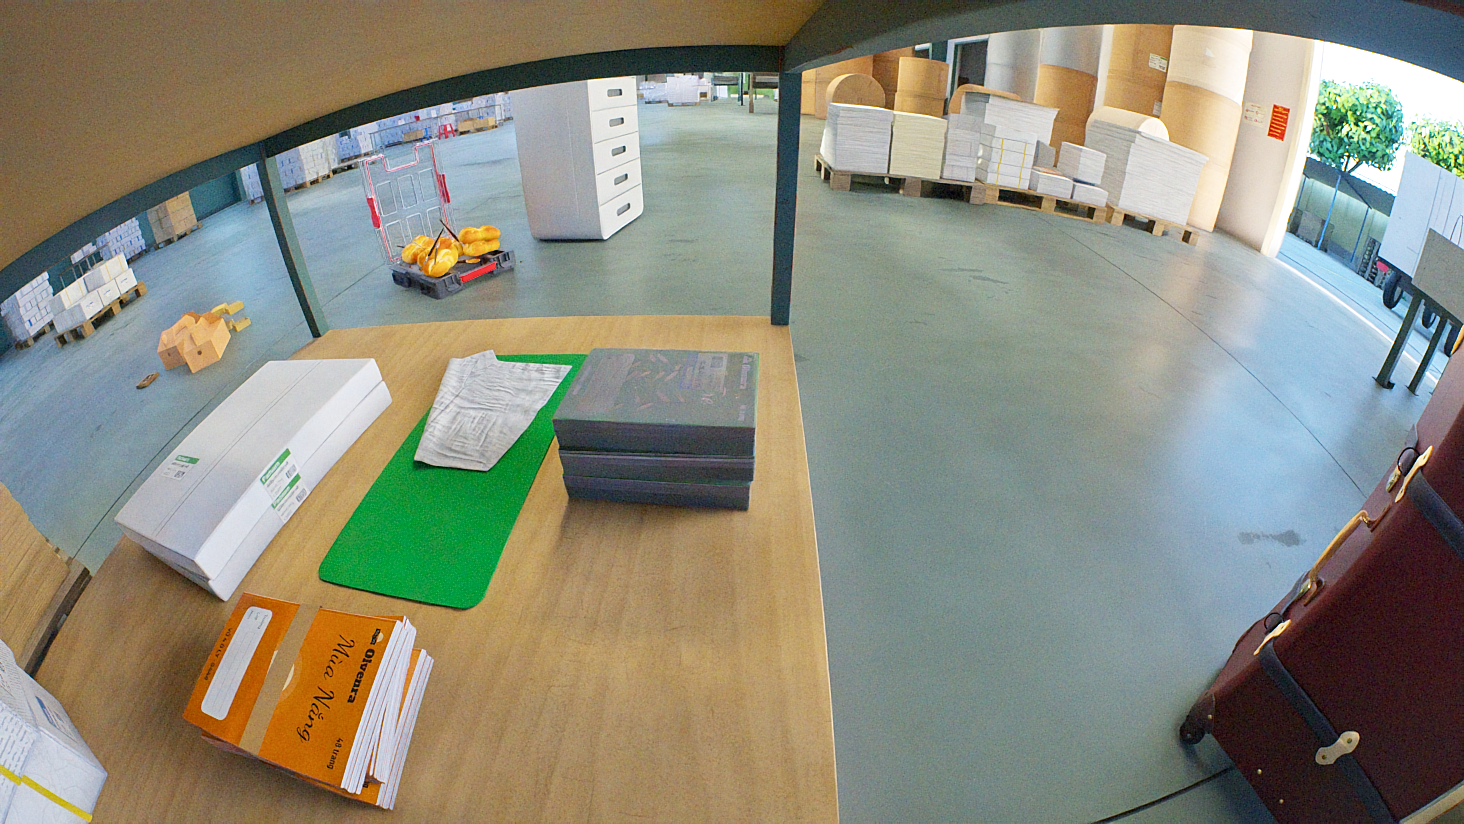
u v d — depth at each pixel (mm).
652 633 490
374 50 292
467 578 531
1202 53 2939
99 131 113
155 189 500
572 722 409
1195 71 3126
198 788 255
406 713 378
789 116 779
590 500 642
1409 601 165
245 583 483
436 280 1638
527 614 502
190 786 252
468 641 469
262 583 488
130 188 397
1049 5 71
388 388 865
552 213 2032
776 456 711
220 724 265
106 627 354
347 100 614
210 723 262
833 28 283
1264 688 333
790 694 436
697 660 467
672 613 510
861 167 2933
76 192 192
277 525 560
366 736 310
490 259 1799
